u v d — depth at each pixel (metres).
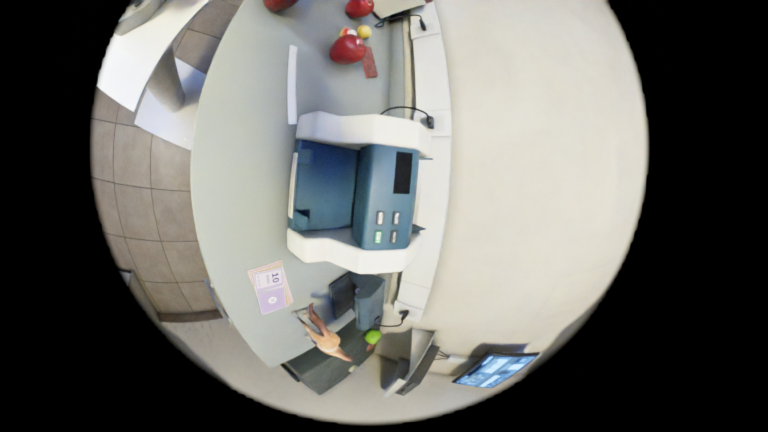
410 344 0.392
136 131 0.242
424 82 0.501
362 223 0.238
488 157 0.410
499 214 0.365
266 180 0.246
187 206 0.526
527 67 0.332
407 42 0.606
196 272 0.439
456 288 0.384
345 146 0.311
